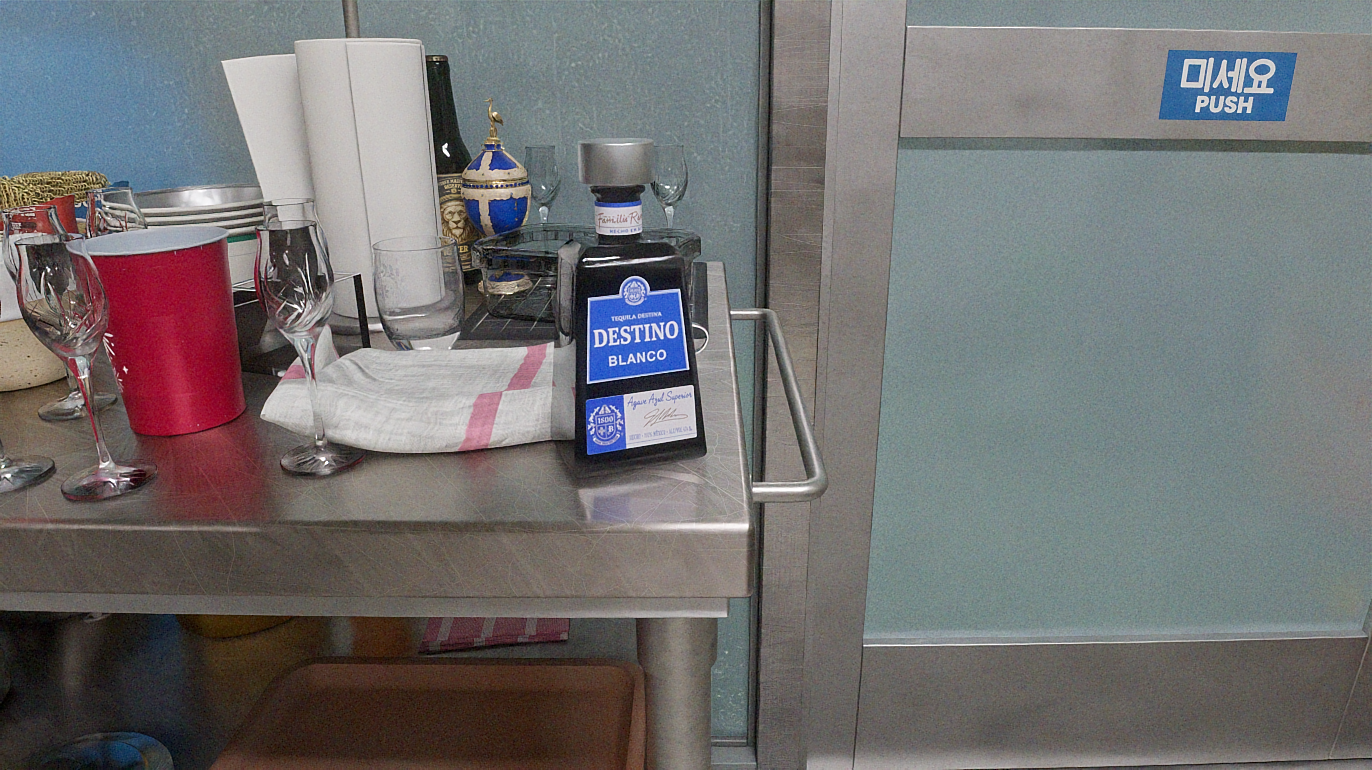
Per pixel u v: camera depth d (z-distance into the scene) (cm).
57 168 123.1
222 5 407.7
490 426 50.6
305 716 80.2
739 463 49.5
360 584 44.2
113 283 49.5
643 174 44.1
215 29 411.5
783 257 102.8
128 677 87.1
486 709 81.3
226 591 44.4
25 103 118.7
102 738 77.1
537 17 376.4
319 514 43.9
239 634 93.4
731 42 375.3
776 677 123.6
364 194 72.7
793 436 110.7
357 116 70.4
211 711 82.6
